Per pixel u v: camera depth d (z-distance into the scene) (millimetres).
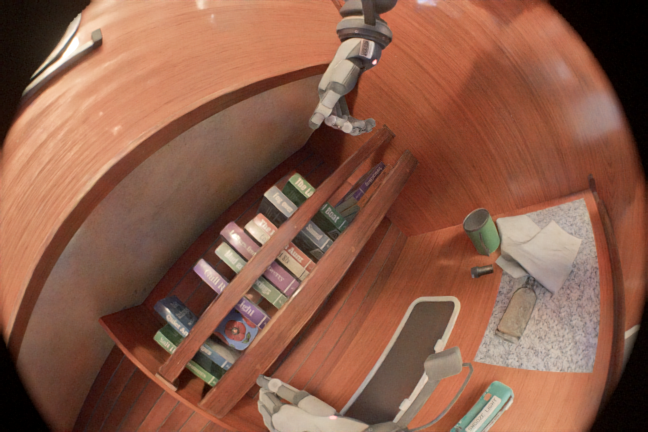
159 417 336
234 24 161
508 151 335
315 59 283
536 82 158
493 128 327
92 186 105
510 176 373
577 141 151
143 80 114
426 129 465
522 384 158
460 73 284
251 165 511
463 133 398
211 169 335
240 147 365
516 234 357
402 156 539
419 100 411
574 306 143
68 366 123
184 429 353
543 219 307
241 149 376
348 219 576
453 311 411
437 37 243
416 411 107
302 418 134
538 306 223
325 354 597
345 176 460
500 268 370
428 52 290
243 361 318
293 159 787
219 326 379
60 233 82
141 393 348
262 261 369
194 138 217
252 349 328
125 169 139
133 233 232
